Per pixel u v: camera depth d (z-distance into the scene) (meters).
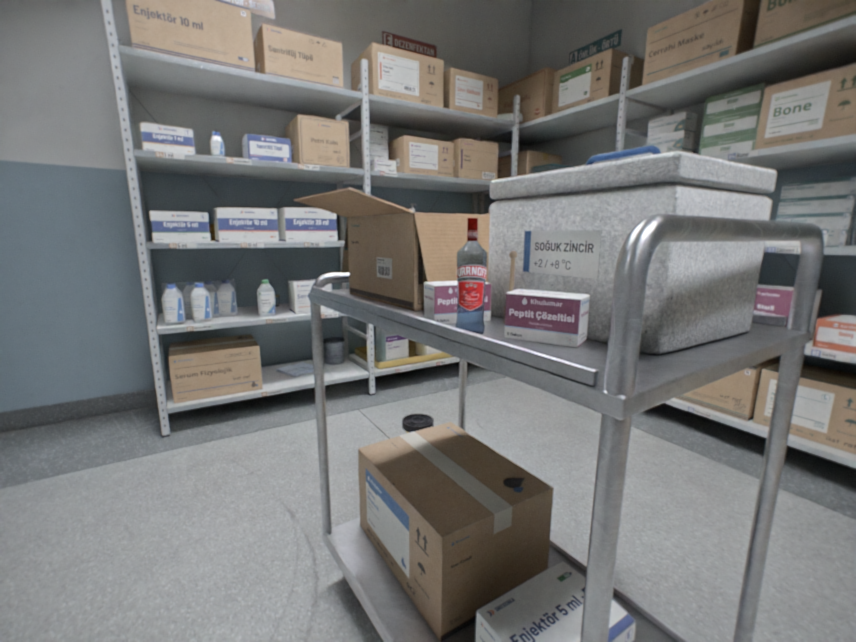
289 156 2.073
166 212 1.848
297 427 2.078
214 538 1.314
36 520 1.405
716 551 1.270
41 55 1.876
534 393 2.541
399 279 0.777
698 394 1.998
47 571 1.195
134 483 1.605
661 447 1.892
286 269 2.571
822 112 1.543
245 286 2.467
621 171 0.481
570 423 2.134
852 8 1.473
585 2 2.769
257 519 1.402
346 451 1.849
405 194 2.891
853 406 1.561
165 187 2.183
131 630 1.015
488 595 0.876
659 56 2.001
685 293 0.478
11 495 1.540
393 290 0.799
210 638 0.992
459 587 0.824
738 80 1.905
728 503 1.498
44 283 2.008
